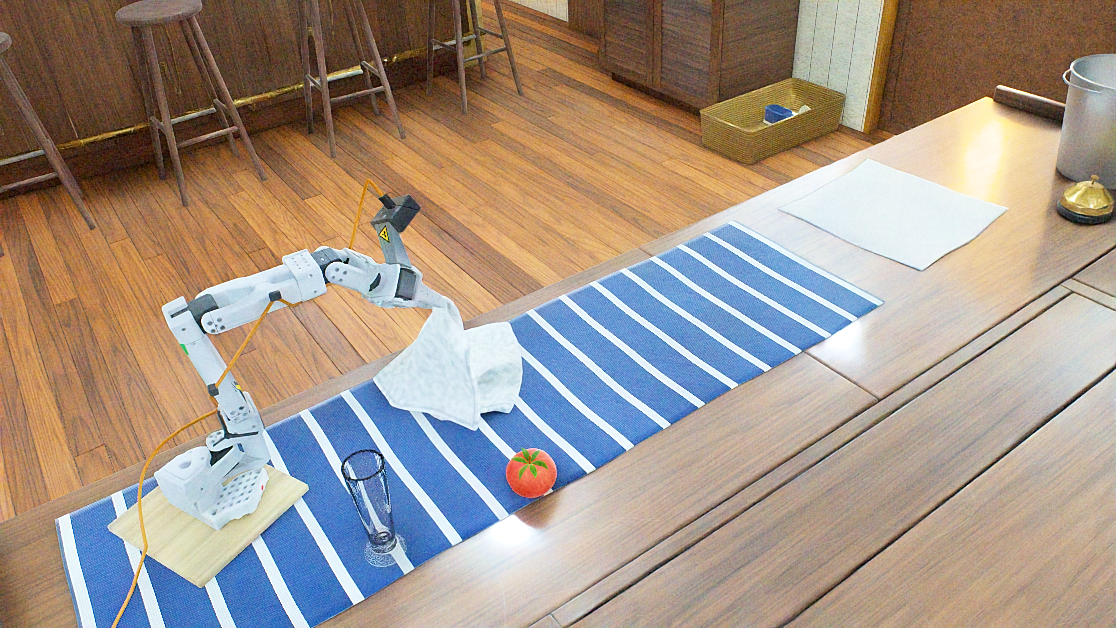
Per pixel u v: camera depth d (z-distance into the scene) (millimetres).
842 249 1382
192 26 3338
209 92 3711
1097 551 878
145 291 3035
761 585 867
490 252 3132
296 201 3548
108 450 2365
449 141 3967
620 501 969
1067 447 1000
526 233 3232
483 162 3762
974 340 1174
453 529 944
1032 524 911
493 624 846
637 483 990
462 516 958
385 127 4143
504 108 4267
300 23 3789
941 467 985
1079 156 1500
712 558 898
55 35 3505
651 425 1064
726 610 845
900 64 3600
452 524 949
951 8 3316
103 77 3674
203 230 3385
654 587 872
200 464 931
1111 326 1183
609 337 1218
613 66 4341
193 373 2632
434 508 971
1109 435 1012
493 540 932
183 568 905
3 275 3179
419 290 989
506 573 896
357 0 3664
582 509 962
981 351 1155
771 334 1203
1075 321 1196
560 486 989
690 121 4015
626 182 3534
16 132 3608
